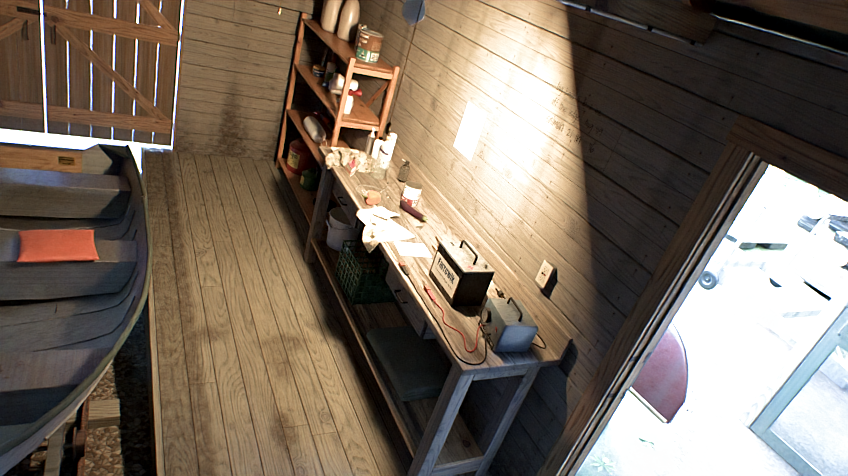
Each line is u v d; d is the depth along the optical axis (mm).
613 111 2238
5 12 4098
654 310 2024
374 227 2949
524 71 2740
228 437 2645
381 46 4244
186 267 3678
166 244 3834
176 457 2479
